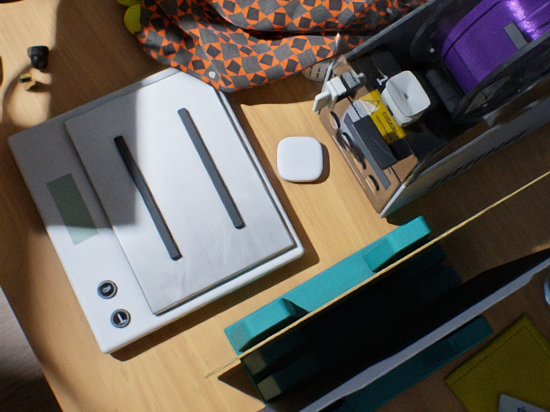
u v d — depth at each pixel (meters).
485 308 0.491
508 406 0.751
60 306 0.733
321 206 0.789
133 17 0.788
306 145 0.791
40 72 0.790
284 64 0.767
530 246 0.805
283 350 0.672
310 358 0.673
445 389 0.756
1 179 0.757
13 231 0.746
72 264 0.723
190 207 0.744
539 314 0.787
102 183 0.740
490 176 0.819
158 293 0.720
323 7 0.754
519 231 0.807
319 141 0.807
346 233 0.785
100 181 0.741
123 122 0.758
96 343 0.729
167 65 0.808
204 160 0.754
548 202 0.820
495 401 0.756
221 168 0.758
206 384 0.731
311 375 0.737
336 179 0.798
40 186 0.738
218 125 0.769
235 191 0.754
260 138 0.800
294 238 0.755
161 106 0.767
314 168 0.786
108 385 0.720
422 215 0.799
